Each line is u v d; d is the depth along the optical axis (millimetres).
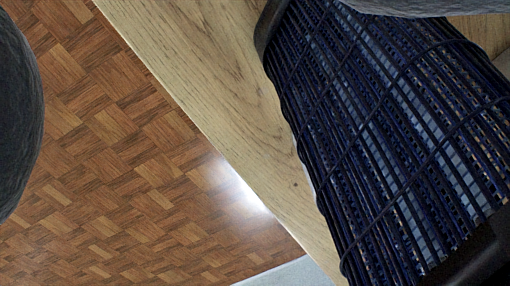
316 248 829
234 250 2187
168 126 1515
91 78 1304
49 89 1293
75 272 2094
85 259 2019
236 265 2305
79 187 1644
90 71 1284
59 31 1158
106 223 1839
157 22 431
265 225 2073
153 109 1447
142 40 442
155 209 1829
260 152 602
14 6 1056
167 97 1424
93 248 1960
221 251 2171
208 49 468
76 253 1969
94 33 1194
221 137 567
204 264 2236
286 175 648
